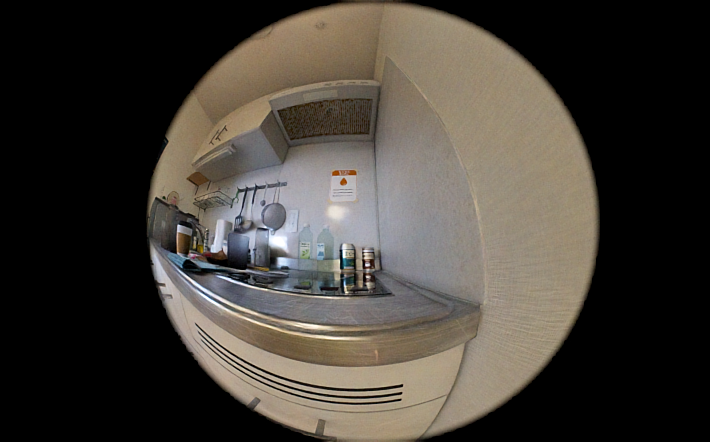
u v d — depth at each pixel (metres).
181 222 0.116
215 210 0.617
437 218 0.162
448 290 0.129
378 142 0.638
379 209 0.666
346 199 0.723
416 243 0.230
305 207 0.693
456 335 0.068
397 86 0.248
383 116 0.469
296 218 0.666
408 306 0.118
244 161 0.621
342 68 0.677
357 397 0.051
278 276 0.268
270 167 0.743
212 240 0.558
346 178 0.757
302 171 0.750
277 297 0.127
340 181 0.749
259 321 0.060
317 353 0.059
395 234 0.373
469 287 0.098
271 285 0.169
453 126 0.113
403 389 0.058
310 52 0.427
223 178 0.690
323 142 0.824
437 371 0.065
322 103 0.532
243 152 0.546
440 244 0.155
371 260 0.574
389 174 0.426
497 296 0.068
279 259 0.593
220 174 0.630
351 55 0.547
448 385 0.056
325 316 0.096
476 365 0.055
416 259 0.228
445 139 0.126
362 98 0.536
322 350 0.060
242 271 0.238
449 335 0.068
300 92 0.426
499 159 0.068
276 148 0.644
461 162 0.109
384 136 0.476
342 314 0.104
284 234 0.644
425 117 0.158
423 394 0.054
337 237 0.668
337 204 0.713
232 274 0.168
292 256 0.620
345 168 0.776
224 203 0.642
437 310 0.096
